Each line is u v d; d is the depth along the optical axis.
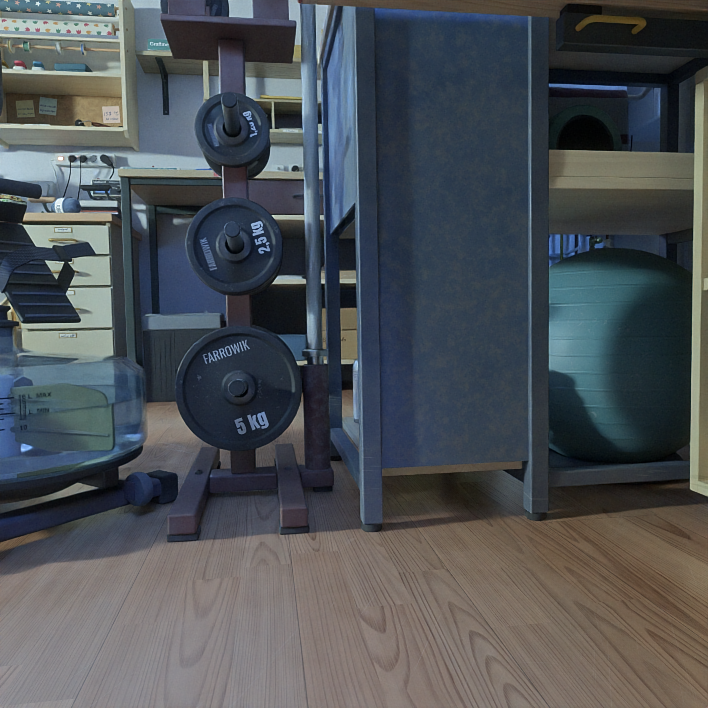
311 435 1.122
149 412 2.179
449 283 0.916
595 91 1.483
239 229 0.932
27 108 2.865
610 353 1.048
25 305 1.137
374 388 0.900
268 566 0.793
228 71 1.065
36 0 2.654
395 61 0.887
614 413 1.067
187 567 0.794
